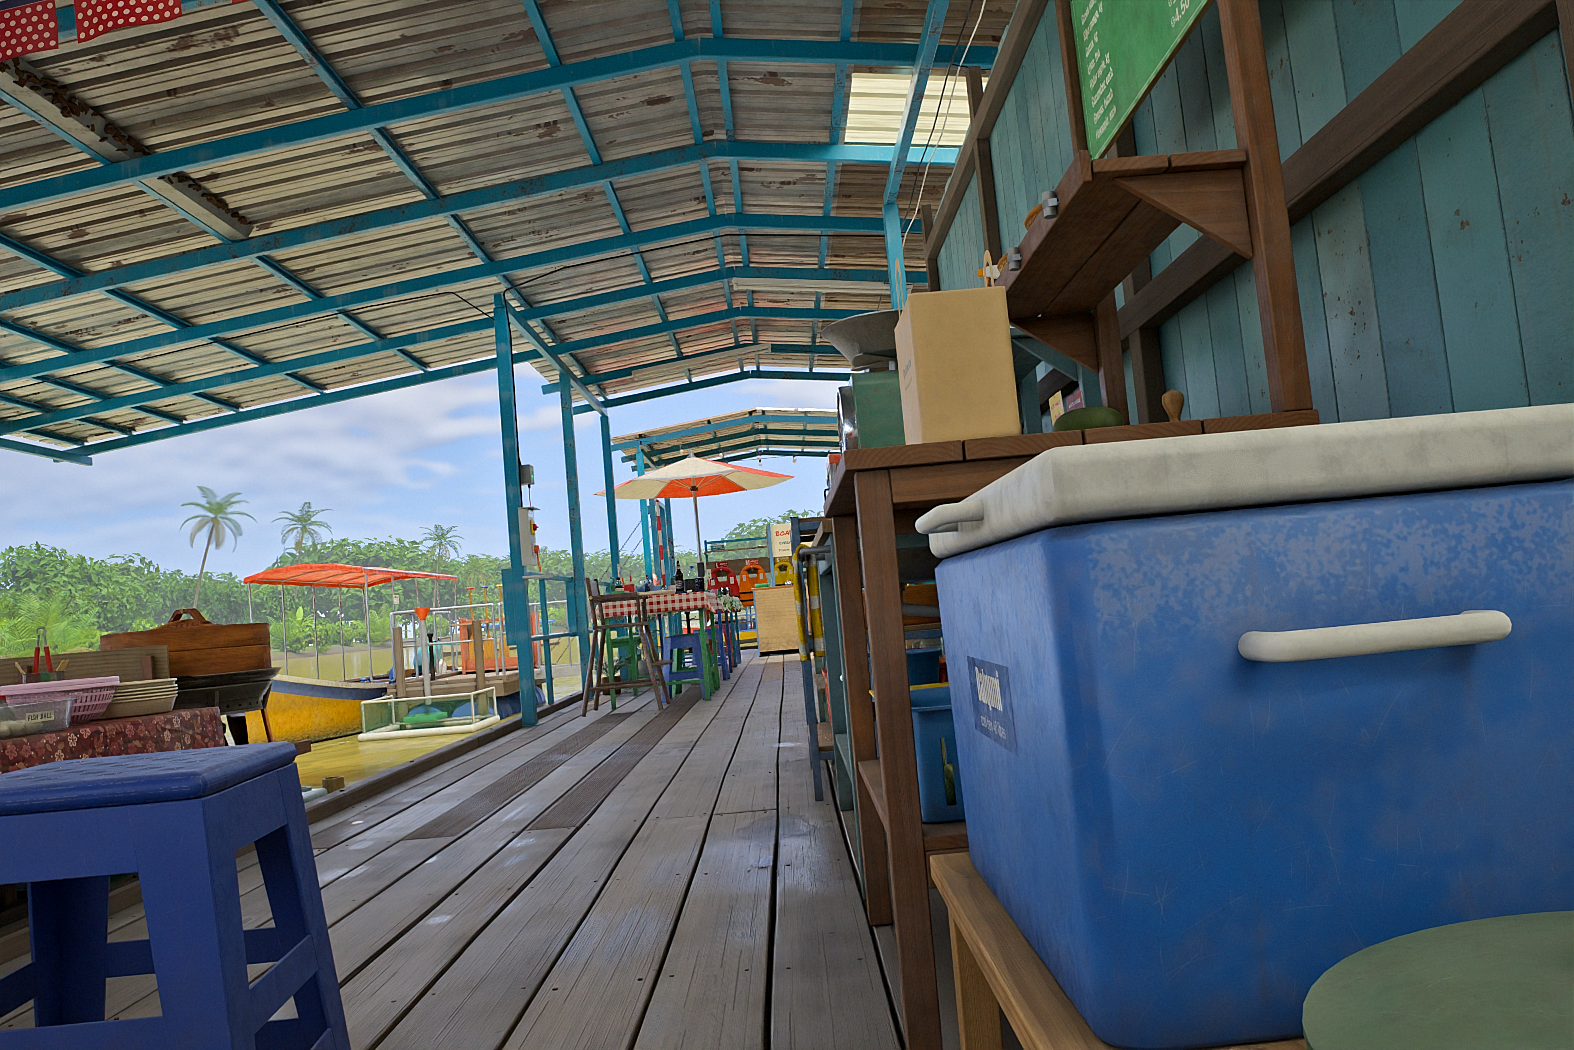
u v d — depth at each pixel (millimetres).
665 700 7846
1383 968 489
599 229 6793
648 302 8501
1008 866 978
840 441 2123
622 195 6314
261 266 6074
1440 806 693
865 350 1994
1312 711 696
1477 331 1282
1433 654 698
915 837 1380
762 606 13921
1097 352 2185
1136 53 1863
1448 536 702
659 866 2722
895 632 1399
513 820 3558
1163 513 716
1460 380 1324
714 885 2490
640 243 6766
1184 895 690
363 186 5488
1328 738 695
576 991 1843
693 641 7916
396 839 3390
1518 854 692
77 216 5129
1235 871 691
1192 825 692
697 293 8509
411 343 7801
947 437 1420
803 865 2603
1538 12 1065
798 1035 1564
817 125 5616
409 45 4350
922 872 1377
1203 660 697
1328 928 689
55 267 5503
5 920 2514
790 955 1933
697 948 2025
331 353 7797
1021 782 878
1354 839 692
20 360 6790
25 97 4010
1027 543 775
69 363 6714
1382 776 694
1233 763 694
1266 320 1432
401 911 2474
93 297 6102
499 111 5035
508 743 5983
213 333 6727
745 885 2466
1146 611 699
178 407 8540
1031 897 887
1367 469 704
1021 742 860
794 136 5759
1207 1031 686
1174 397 1627
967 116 5477
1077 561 705
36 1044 1076
